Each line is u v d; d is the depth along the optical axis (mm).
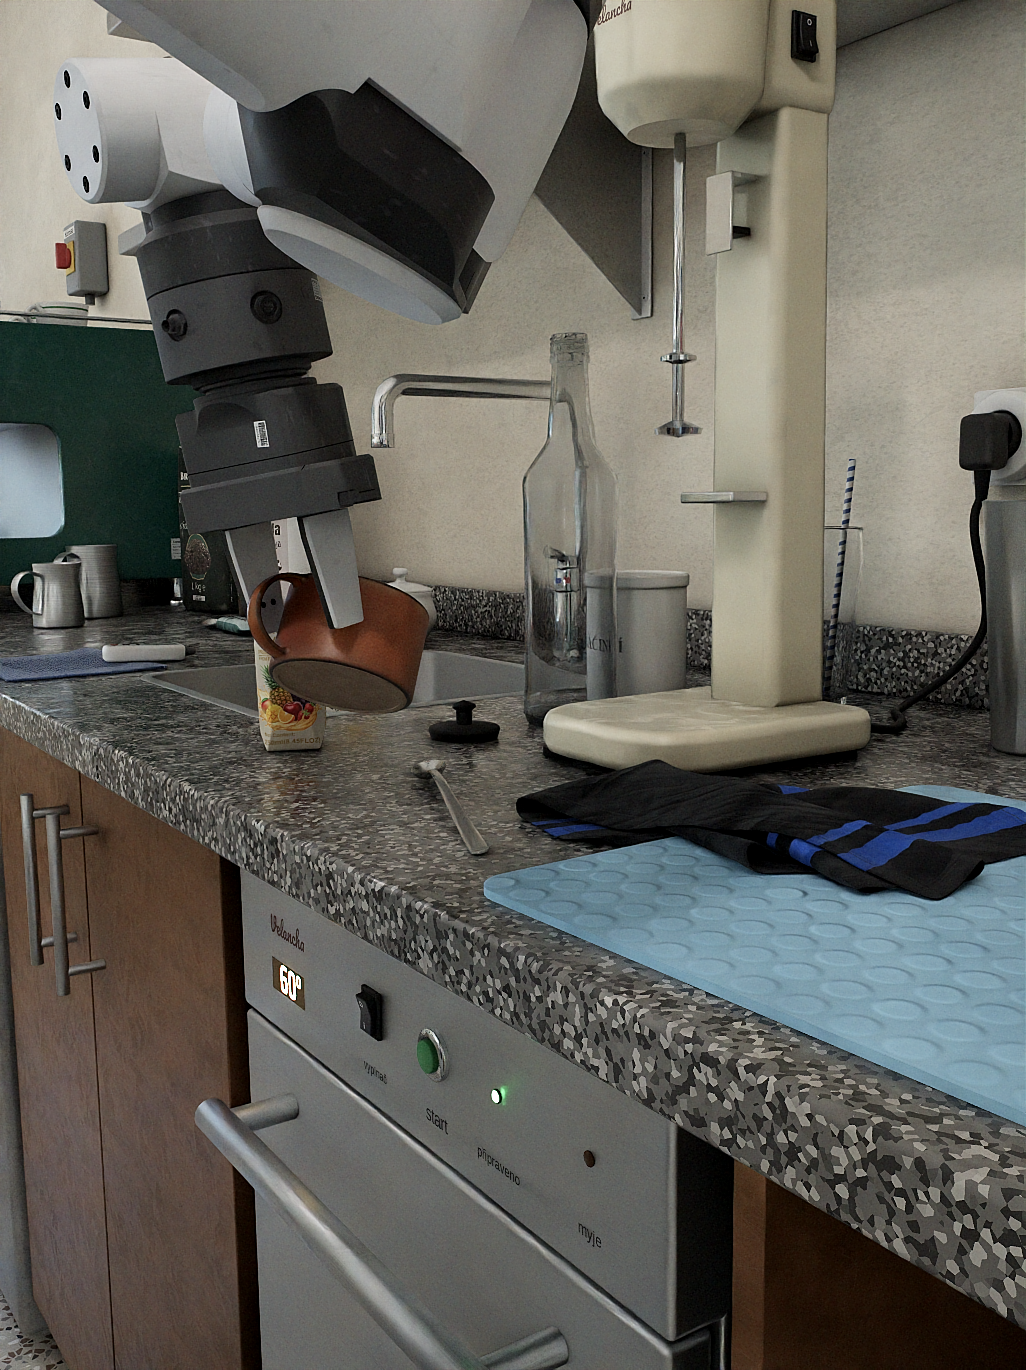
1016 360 1031
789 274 846
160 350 659
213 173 630
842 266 1169
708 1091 422
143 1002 1107
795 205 842
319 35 351
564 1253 603
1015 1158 347
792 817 624
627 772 741
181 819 832
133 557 2178
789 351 854
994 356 1047
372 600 703
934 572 1114
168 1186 1094
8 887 1516
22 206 3440
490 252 457
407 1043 716
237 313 633
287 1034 862
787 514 869
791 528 872
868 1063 407
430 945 570
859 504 1176
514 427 1623
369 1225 779
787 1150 394
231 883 931
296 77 362
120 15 361
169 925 1030
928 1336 577
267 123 384
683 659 1093
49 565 1865
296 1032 846
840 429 1187
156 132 615
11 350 2035
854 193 1150
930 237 1088
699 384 1337
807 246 852
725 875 596
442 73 370
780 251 843
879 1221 365
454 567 1772
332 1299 835
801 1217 521
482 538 1707
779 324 849
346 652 691
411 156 385
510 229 473
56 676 1331
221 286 630
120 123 604
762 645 883
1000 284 1037
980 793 753
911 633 1123
